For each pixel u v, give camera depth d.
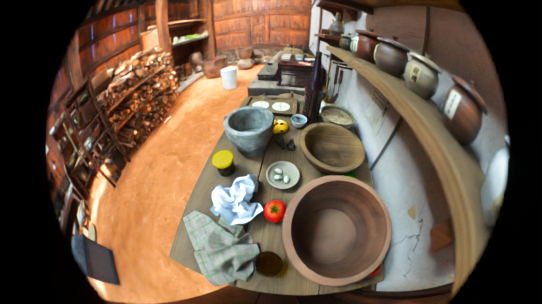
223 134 0.587
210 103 2.083
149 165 1.171
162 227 0.750
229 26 3.102
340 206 0.346
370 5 0.279
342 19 0.701
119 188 0.876
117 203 0.743
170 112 1.966
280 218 0.316
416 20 0.125
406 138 0.302
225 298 0.248
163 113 1.847
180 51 3.085
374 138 0.477
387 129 0.390
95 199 0.604
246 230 0.328
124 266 0.314
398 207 0.289
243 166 0.472
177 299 0.349
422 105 0.121
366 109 0.546
